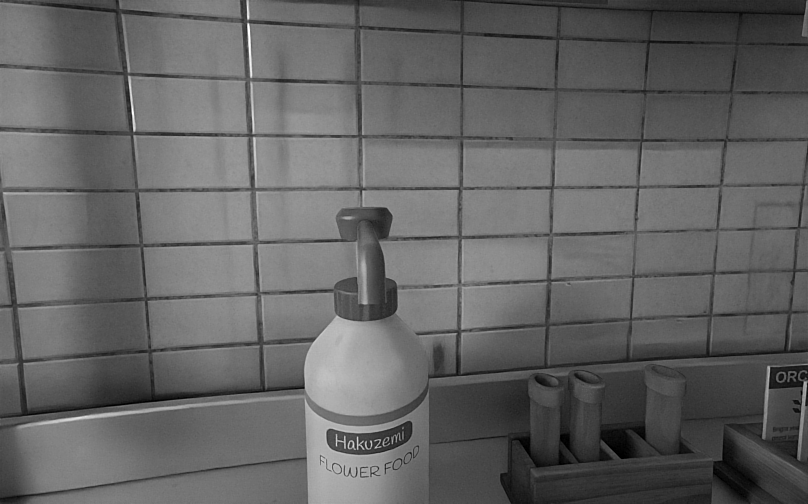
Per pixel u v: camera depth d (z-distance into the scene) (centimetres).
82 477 25.6
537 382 22.6
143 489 25.5
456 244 32.2
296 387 31.4
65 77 26.7
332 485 16.2
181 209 28.7
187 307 29.5
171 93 27.7
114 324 28.8
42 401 28.7
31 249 27.5
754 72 34.6
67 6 26.3
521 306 33.7
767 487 24.2
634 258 34.9
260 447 27.2
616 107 33.1
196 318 29.6
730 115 34.8
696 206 35.3
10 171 26.8
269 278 30.2
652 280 35.4
